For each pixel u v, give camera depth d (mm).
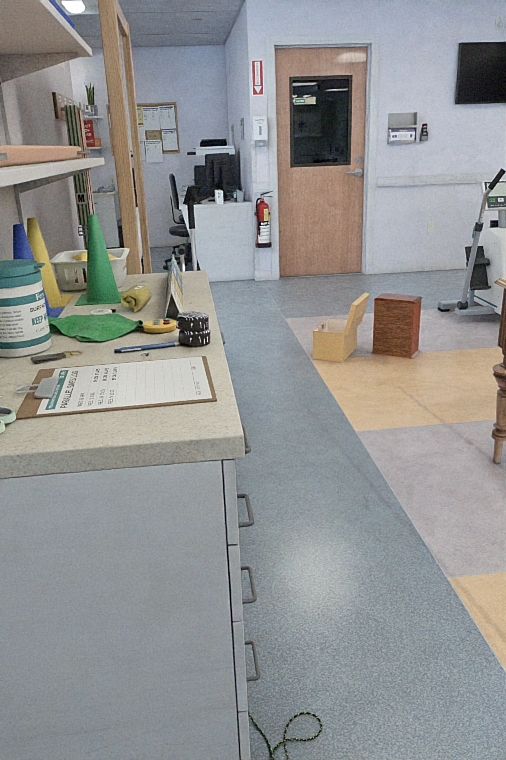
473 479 2473
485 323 4524
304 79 5701
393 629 1731
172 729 1070
